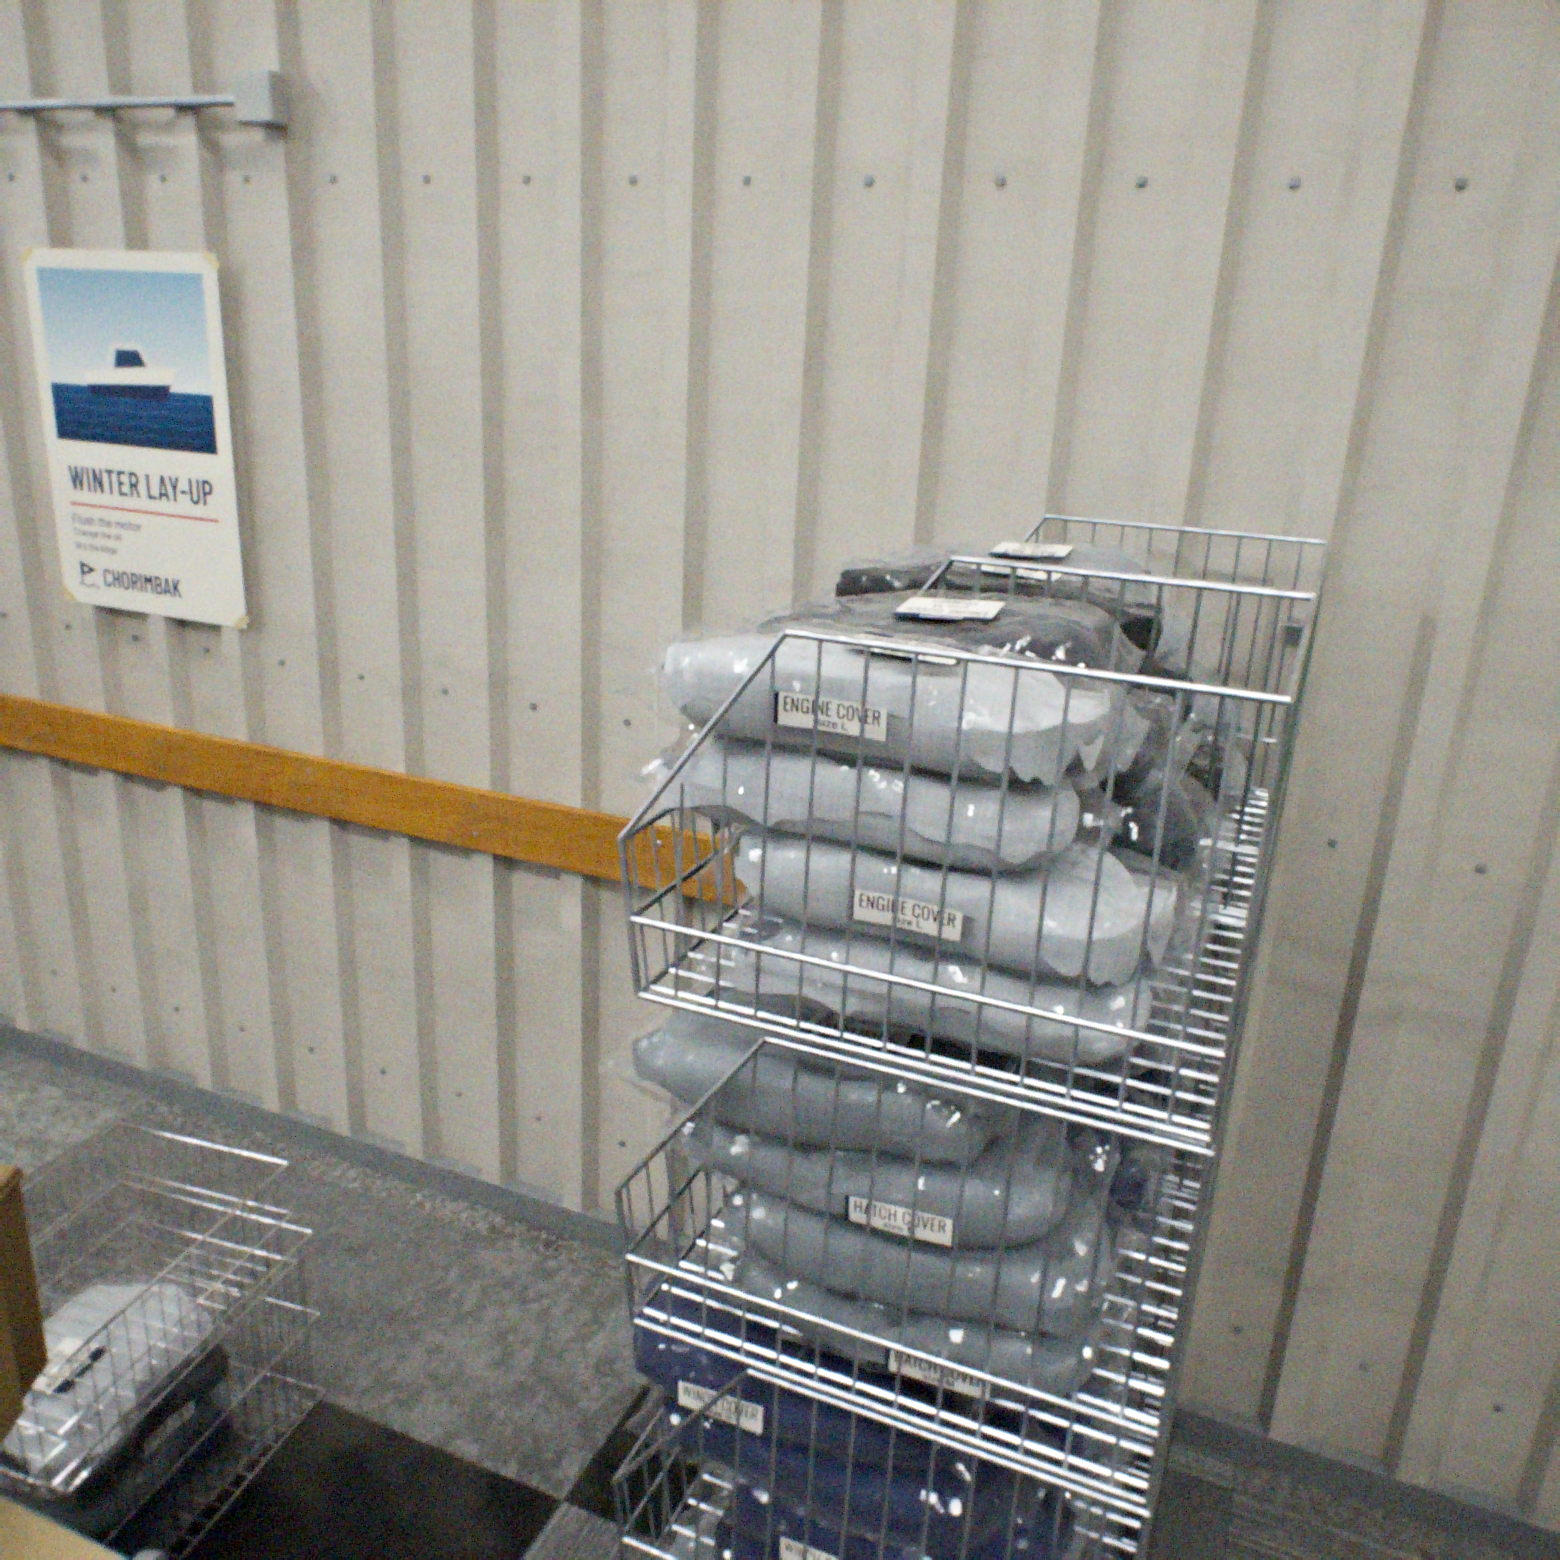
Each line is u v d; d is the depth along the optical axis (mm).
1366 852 1953
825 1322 1242
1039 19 1817
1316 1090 2084
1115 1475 1185
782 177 2001
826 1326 1242
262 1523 2074
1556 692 1798
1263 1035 2093
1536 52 1614
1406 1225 2087
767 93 1989
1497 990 1934
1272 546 1887
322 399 2463
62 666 2939
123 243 2503
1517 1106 1938
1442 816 1886
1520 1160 1985
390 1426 2268
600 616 2357
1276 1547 2123
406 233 2296
